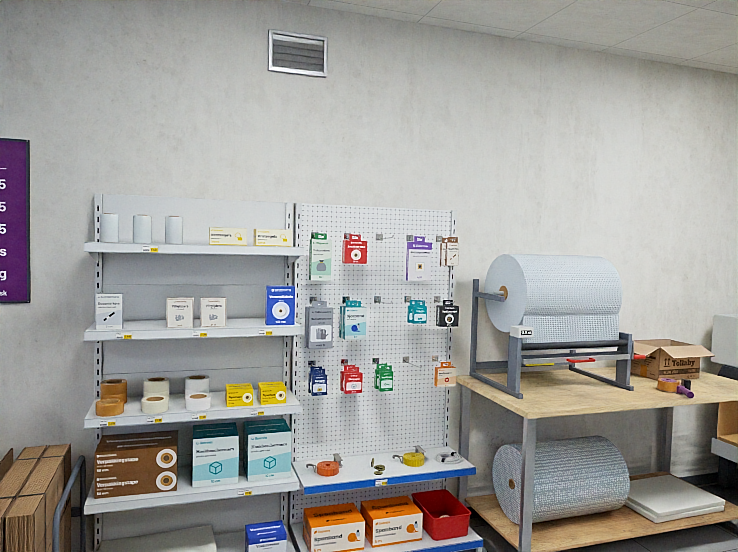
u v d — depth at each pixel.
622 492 2.974
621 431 3.659
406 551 2.696
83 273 2.606
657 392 2.985
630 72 3.509
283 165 2.866
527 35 3.188
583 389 3.006
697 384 3.186
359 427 3.027
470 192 3.209
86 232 2.599
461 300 3.233
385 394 3.063
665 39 3.192
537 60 3.295
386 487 3.099
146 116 2.650
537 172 3.341
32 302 2.547
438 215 3.098
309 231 2.876
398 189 3.070
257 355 2.831
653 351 3.221
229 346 2.784
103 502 2.356
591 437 3.159
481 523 3.276
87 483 2.666
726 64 3.593
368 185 3.015
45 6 2.493
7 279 2.497
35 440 2.585
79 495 2.658
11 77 2.468
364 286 2.987
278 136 2.849
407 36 3.033
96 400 2.573
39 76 2.502
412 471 2.828
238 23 2.755
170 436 2.588
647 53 3.429
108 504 2.348
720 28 3.013
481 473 3.345
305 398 2.923
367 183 3.012
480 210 3.236
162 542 2.618
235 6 2.745
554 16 2.914
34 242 2.535
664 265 3.688
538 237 3.370
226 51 2.745
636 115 3.543
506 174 3.276
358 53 2.954
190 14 2.683
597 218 3.497
